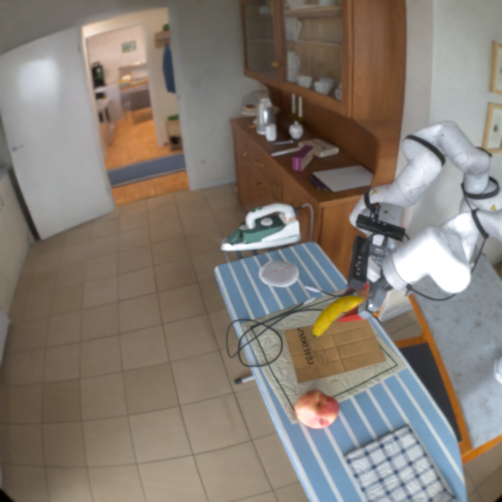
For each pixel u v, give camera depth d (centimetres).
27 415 133.5
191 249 259.6
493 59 101.1
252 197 244.8
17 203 249.3
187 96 282.1
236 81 288.3
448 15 84.7
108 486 108.3
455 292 53.1
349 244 159.6
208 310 207.4
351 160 173.5
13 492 85.7
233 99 298.6
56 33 188.3
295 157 159.6
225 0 233.3
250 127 228.2
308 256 109.4
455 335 80.7
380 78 113.4
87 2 189.2
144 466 121.2
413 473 47.4
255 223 115.8
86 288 226.4
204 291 221.5
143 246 266.1
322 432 60.7
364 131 158.5
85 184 284.3
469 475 95.3
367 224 73.7
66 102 232.0
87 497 99.8
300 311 89.9
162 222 294.8
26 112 212.8
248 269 105.8
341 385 70.2
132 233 282.8
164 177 373.7
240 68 281.3
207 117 301.4
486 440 50.9
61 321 198.4
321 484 50.2
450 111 113.9
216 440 135.8
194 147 315.5
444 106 111.4
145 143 488.8
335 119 182.5
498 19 88.2
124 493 106.5
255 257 110.5
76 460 117.2
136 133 545.0
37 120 223.7
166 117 439.2
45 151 243.5
